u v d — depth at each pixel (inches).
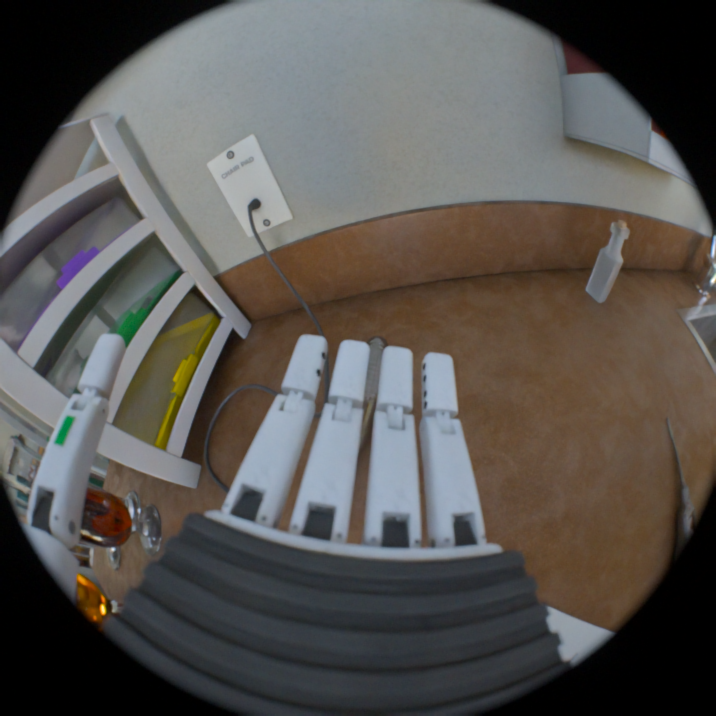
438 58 3.02
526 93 3.17
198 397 9.07
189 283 9.01
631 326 5.68
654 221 4.08
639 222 4.78
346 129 5.87
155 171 5.84
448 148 6.12
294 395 3.40
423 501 5.57
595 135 2.49
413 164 6.91
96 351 2.04
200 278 9.68
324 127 5.78
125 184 4.55
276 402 3.16
